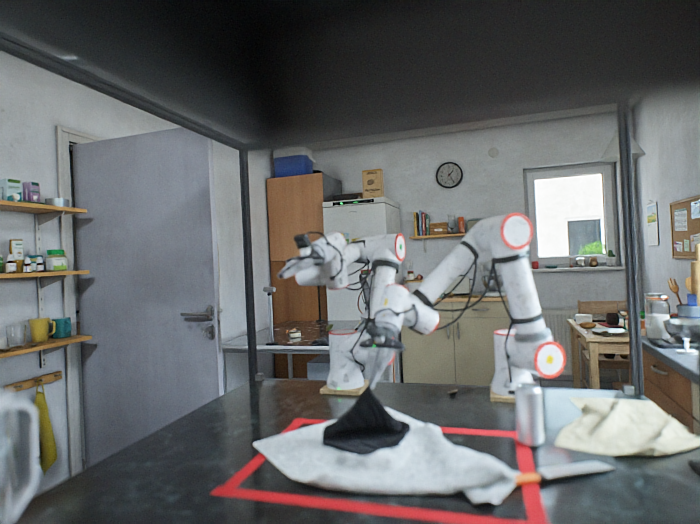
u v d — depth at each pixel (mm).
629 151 1559
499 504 921
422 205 4575
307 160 4473
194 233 2174
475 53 179
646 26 160
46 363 2221
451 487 965
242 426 1433
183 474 1120
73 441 2329
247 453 1227
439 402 1576
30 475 712
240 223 4005
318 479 1019
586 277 4114
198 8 156
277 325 3887
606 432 1233
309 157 4495
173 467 1162
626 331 2789
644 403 1465
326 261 1460
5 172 2088
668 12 158
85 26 112
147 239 2261
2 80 2096
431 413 1470
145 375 2270
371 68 192
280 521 897
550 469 1046
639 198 3926
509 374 1544
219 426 1443
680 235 3074
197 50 155
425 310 1381
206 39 160
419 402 1586
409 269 4620
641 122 3777
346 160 4825
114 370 2332
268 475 1094
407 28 187
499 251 1426
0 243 2052
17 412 715
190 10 152
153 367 2254
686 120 2916
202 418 1526
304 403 1636
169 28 141
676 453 1108
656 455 1098
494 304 4001
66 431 2317
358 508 930
